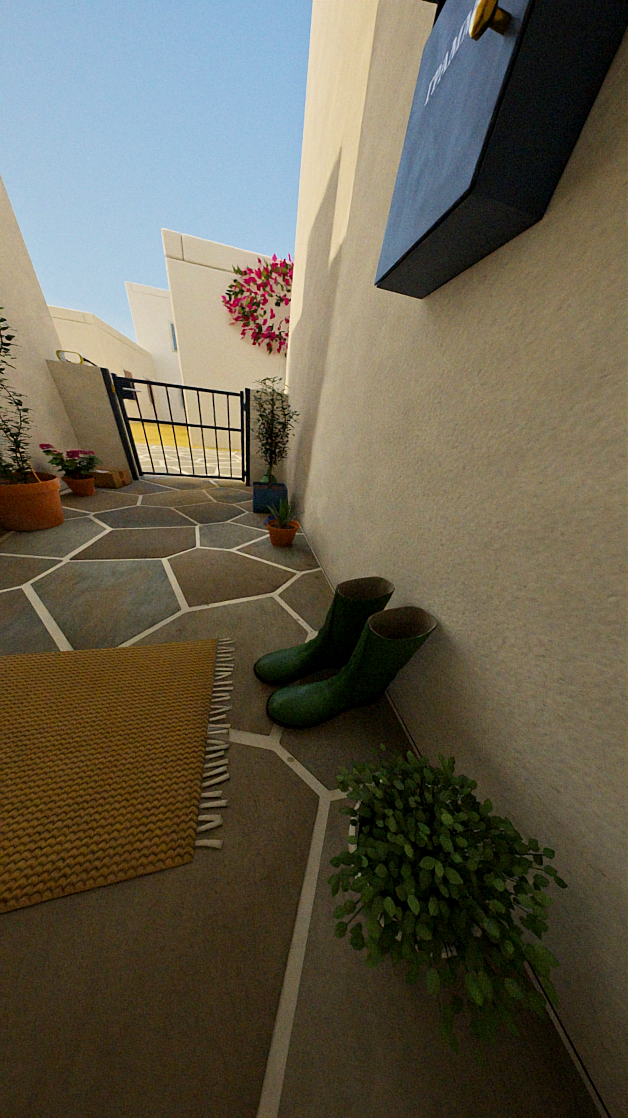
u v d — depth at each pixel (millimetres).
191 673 677
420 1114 264
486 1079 282
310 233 1417
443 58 330
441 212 336
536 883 285
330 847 426
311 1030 295
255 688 664
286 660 692
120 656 700
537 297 330
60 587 935
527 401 343
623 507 257
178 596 966
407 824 304
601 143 270
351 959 338
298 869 401
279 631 853
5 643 705
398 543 637
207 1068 273
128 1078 265
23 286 1594
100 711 571
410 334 581
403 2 591
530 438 340
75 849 393
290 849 419
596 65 259
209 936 342
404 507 611
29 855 383
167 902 362
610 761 269
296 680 691
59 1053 272
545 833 329
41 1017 287
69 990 302
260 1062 278
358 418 851
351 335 898
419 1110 266
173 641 771
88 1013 291
